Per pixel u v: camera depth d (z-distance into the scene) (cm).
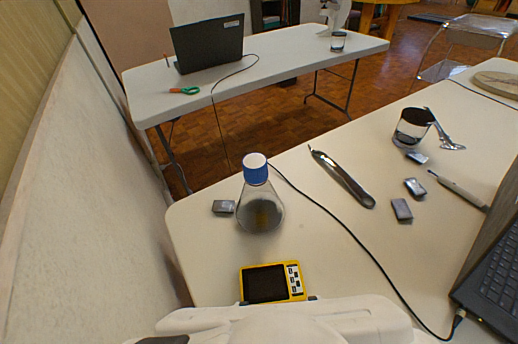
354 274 35.9
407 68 259.7
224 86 91.4
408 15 480.7
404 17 466.4
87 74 61.6
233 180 53.6
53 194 19.2
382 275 35.2
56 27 51.7
